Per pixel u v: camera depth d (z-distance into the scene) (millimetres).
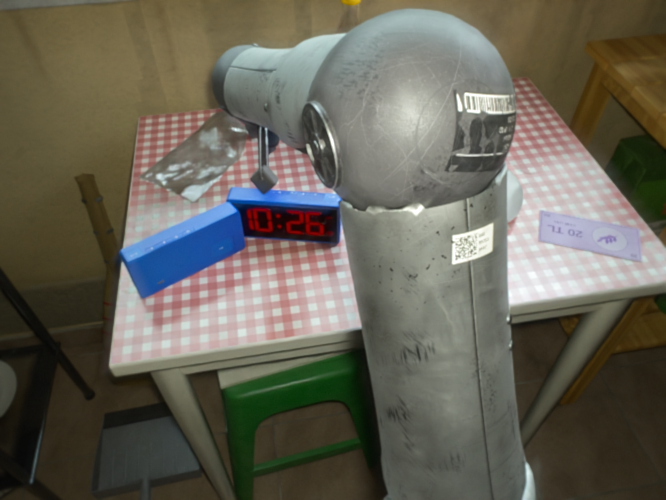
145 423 1360
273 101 327
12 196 1114
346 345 776
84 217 1188
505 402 296
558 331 1542
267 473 1172
